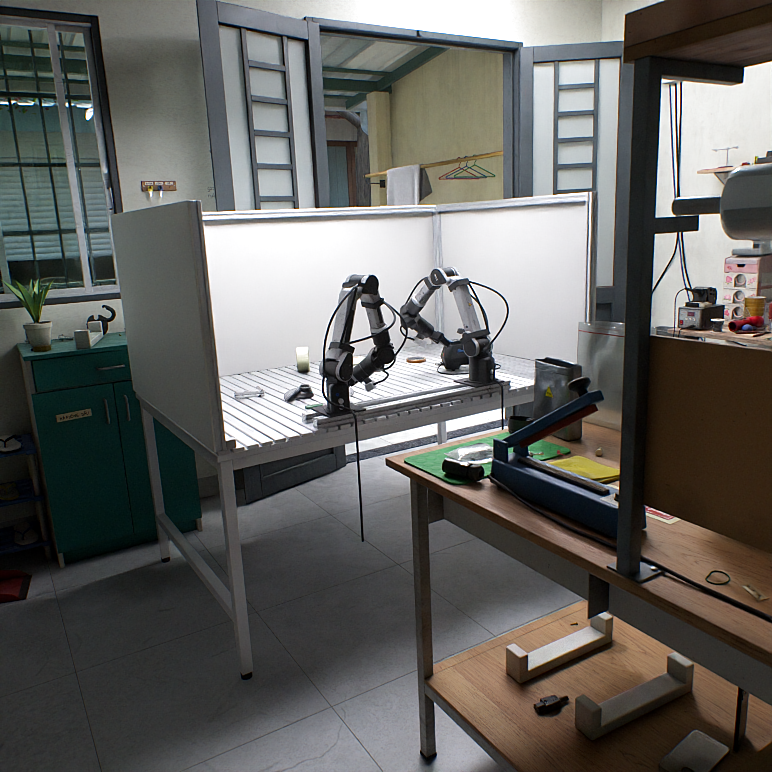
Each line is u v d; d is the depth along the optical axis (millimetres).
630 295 928
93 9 2908
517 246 2899
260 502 3445
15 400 3016
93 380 2767
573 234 2631
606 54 3975
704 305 3363
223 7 2975
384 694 1990
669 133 4069
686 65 887
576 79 4040
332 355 2118
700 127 3897
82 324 3102
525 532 1192
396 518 3182
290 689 2031
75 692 2063
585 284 2582
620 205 4164
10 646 2314
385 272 3234
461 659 1746
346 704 1956
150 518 2986
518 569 2666
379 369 2271
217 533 3112
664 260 4234
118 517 2915
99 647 2285
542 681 1648
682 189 4054
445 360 2767
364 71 6154
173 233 1887
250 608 2478
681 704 1549
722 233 3883
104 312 3141
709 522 907
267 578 2687
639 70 863
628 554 1004
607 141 4110
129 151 3076
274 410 2308
